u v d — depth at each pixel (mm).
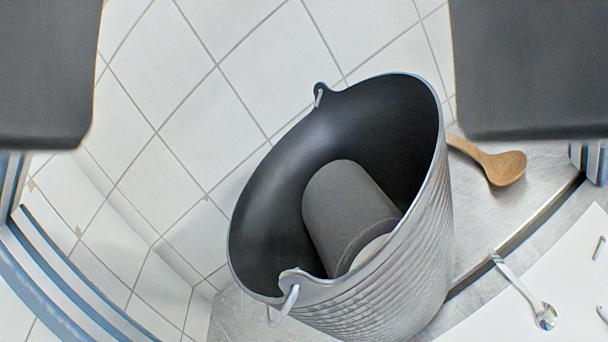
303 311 246
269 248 432
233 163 595
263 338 519
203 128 551
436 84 559
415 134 401
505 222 357
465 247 381
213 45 479
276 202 479
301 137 502
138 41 450
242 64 503
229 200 637
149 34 449
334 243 364
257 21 470
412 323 307
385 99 422
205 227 666
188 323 676
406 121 406
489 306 300
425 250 245
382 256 207
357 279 211
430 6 481
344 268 349
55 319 255
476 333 291
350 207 375
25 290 227
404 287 250
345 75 536
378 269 216
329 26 488
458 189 457
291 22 478
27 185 379
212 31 467
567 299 227
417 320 309
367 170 519
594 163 256
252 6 457
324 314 247
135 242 636
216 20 459
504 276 311
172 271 716
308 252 501
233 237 378
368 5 475
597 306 188
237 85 520
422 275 260
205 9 447
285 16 472
